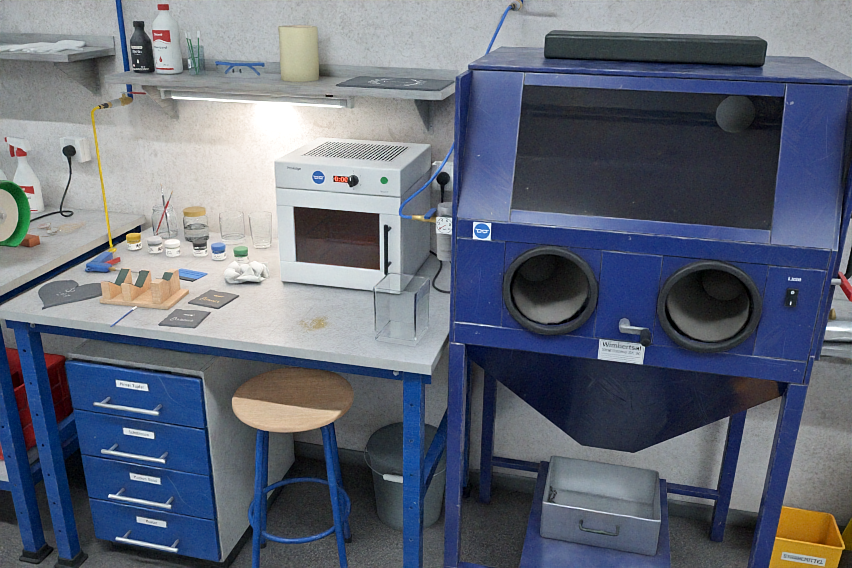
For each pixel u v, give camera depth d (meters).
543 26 2.209
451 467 2.005
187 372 2.115
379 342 1.917
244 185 2.615
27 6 2.574
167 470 2.233
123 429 2.215
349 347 1.890
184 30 2.472
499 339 1.843
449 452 1.990
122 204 2.758
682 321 1.771
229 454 2.304
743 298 1.802
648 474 2.345
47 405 2.204
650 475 2.345
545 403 2.012
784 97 1.622
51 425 2.229
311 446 2.923
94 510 2.362
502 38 2.247
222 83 2.268
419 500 1.983
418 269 2.362
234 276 2.247
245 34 2.428
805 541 2.475
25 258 2.318
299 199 2.157
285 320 2.030
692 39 1.792
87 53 2.421
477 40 2.266
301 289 2.227
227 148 2.582
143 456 2.183
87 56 2.422
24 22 2.598
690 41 1.793
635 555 2.170
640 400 1.901
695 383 1.791
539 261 1.961
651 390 1.855
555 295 1.900
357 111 2.429
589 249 1.713
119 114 2.634
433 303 2.145
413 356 1.850
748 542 2.538
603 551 2.183
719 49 1.784
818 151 1.603
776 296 1.651
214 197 2.659
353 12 2.324
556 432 2.661
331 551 2.474
